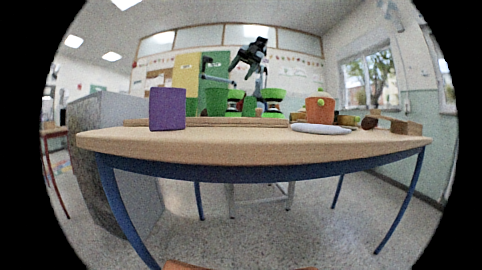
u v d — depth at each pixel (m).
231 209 0.846
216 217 0.856
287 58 2.435
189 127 0.217
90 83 2.070
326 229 0.671
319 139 0.119
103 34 1.154
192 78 1.925
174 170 0.156
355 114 1.797
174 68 1.870
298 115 0.370
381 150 0.126
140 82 2.246
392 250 0.241
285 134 0.152
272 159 0.113
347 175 1.491
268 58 2.413
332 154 0.118
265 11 1.878
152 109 0.141
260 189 1.312
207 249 0.553
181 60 1.862
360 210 0.760
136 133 0.126
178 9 1.565
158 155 0.106
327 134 0.158
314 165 0.169
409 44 0.464
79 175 0.290
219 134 0.137
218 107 0.386
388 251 0.257
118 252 0.281
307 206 0.977
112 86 3.309
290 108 2.578
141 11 1.214
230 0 1.564
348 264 0.338
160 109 0.149
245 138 0.116
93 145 0.096
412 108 0.694
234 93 0.554
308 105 0.270
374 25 0.903
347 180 1.350
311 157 0.116
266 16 2.039
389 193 0.824
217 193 1.199
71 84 1.176
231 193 0.829
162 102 0.150
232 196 0.826
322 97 0.242
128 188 0.461
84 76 1.690
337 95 2.259
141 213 0.520
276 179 0.167
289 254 0.526
